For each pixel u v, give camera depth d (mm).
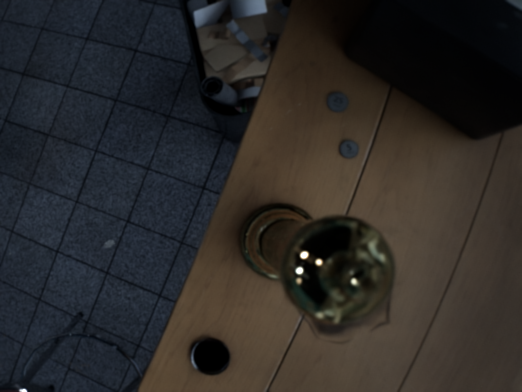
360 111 445
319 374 446
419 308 419
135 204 1474
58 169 1561
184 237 1424
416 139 426
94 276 1506
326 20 458
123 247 1480
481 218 403
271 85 475
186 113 1435
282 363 459
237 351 474
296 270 180
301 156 463
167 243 1437
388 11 323
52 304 1548
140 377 1195
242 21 928
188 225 1421
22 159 1605
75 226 1533
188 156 1428
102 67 1528
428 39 318
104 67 1526
